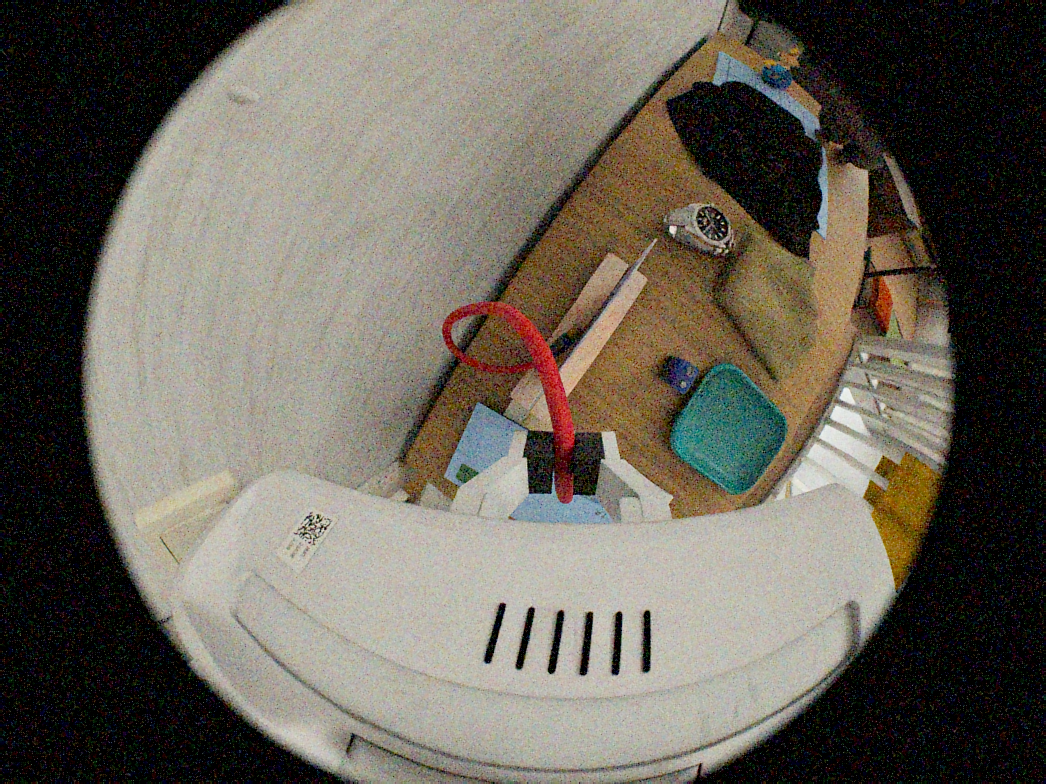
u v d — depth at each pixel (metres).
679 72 0.173
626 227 0.244
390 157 0.085
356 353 0.157
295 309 0.094
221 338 0.062
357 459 0.248
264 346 0.087
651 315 0.254
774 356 0.213
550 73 0.102
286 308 0.089
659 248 0.240
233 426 0.084
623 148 0.226
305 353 0.115
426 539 0.051
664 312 0.250
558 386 0.093
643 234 0.242
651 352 0.259
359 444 0.234
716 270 0.228
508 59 0.076
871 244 0.490
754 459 0.239
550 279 0.271
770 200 0.183
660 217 0.234
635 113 0.242
